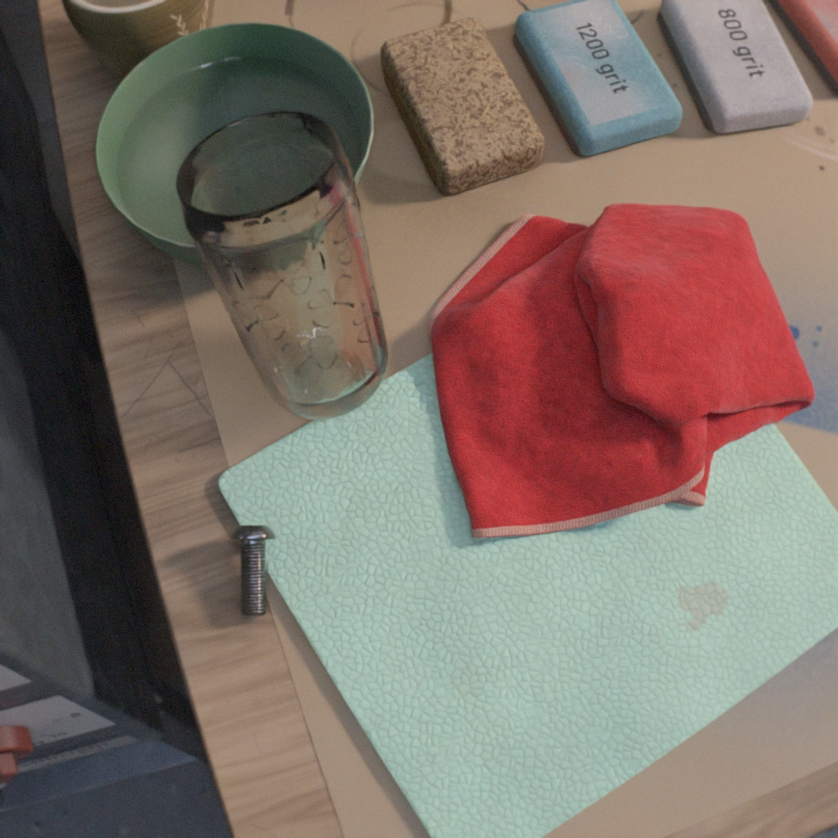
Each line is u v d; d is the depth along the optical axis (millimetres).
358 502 540
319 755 498
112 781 1081
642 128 607
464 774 492
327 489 542
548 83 621
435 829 482
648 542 534
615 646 515
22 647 433
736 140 629
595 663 512
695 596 524
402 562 529
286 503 539
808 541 534
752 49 625
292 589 523
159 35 572
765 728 504
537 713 503
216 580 529
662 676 509
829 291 592
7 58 819
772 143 629
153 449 554
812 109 640
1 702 484
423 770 492
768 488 544
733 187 616
